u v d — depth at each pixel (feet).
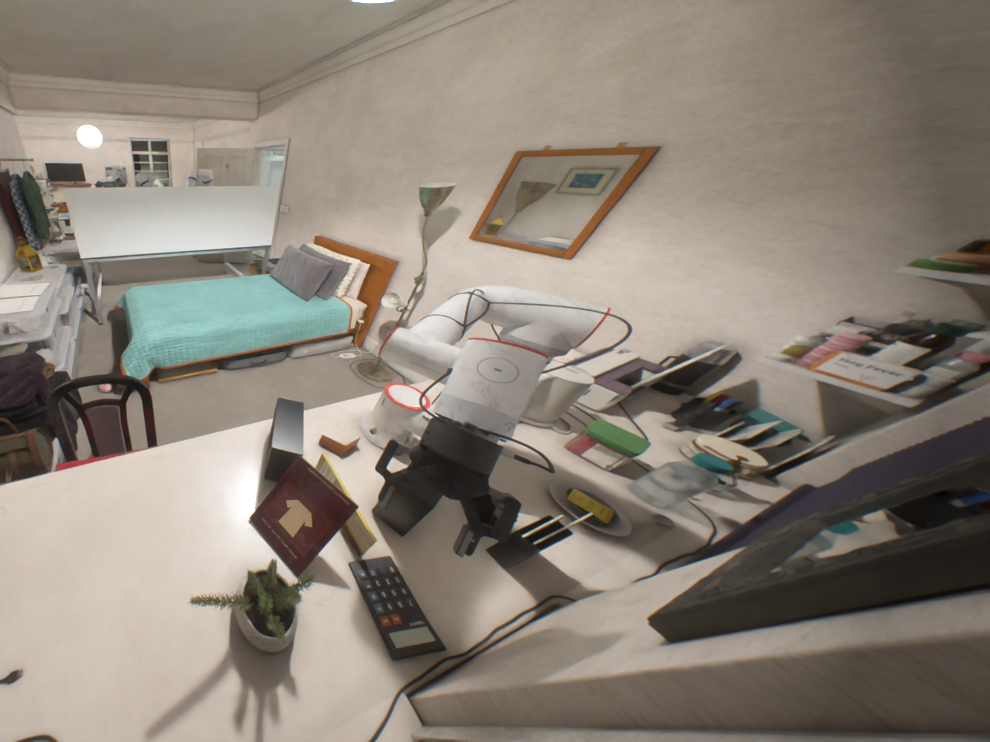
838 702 0.522
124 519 2.358
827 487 2.152
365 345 8.730
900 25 2.457
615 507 2.419
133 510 2.420
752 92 3.051
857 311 2.773
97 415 3.555
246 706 1.545
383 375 7.530
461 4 5.153
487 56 5.015
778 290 3.093
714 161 3.302
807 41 2.781
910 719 0.471
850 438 2.620
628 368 3.614
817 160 2.824
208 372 7.601
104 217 8.035
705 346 3.407
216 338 6.788
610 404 3.301
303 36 6.766
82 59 8.343
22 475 4.191
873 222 2.657
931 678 0.453
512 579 2.028
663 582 1.328
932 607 0.496
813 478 2.518
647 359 3.964
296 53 7.789
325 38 6.863
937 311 2.498
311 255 8.460
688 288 3.587
